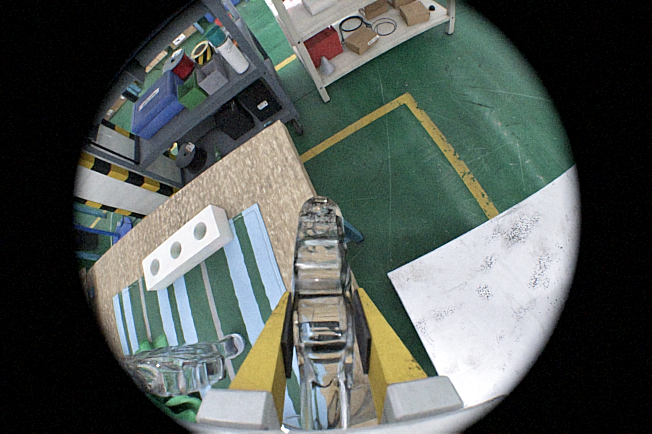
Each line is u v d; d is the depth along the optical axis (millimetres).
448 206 945
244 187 302
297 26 915
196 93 892
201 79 910
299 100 1350
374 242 1015
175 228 332
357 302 102
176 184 1189
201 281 291
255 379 64
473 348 219
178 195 346
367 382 201
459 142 986
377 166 1091
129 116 2161
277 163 293
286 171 285
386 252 988
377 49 1095
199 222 279
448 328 232
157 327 302
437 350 230
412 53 1170
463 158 966
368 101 1190
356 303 103
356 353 211
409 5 1041
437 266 250
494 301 222
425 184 998
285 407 219
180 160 1219
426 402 52
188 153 1207
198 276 295
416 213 983
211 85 892
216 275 285
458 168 964
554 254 210
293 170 282
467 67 1047
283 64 1478
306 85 1361
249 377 64
